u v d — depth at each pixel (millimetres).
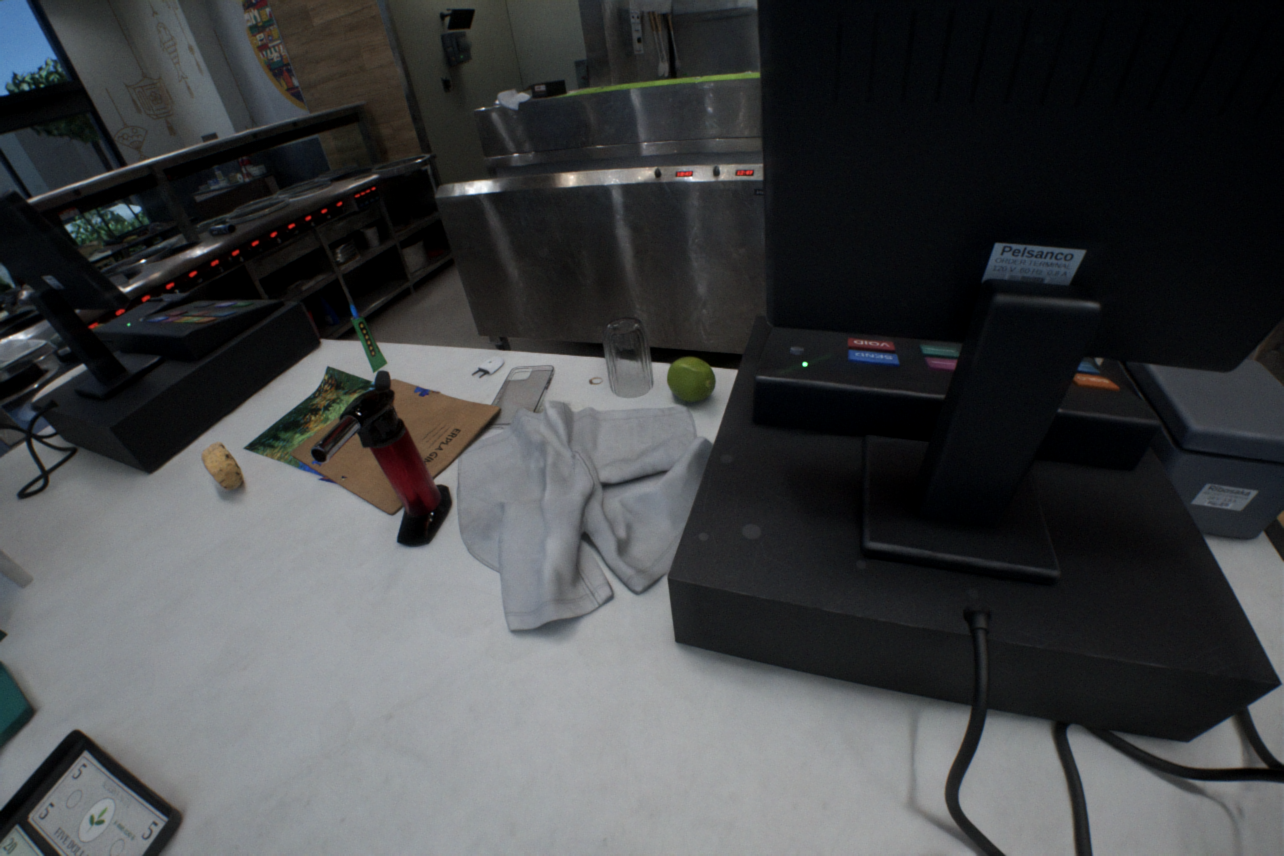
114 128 5191
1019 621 296
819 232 289
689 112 2109
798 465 435
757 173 1583
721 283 1857
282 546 575
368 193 3018
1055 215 233
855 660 354
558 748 373
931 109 216
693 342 2064
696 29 3919
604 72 3063
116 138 5236
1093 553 323
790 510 397
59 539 630
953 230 260
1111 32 166
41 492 735
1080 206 224
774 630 362
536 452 614
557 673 422
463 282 2259
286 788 358
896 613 316
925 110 217
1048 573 305
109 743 390
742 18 3758
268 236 2479
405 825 335
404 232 3432
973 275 276
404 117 3395
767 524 389
